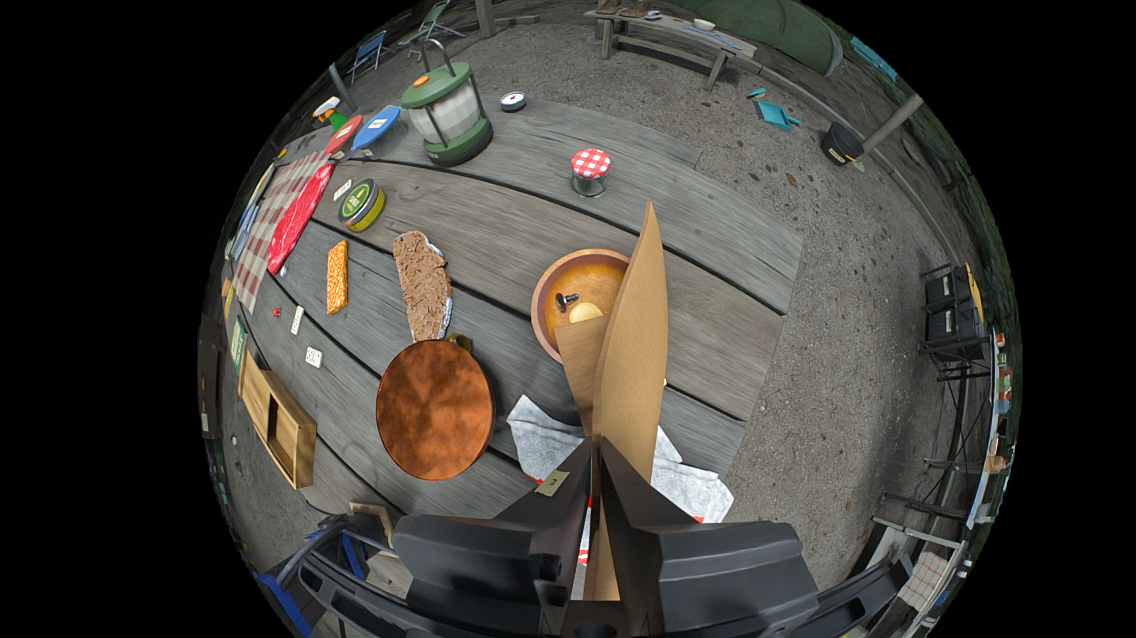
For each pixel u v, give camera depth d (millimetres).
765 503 1110
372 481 327
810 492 1126
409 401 250
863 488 1146
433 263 340
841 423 1158
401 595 969
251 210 262
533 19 1235
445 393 254
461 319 352
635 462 200
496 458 344
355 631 872
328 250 344
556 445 313
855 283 1221
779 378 1150
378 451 332
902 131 1588
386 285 349
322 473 318
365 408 335
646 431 219
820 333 1180
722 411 376
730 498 364
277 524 884
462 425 250
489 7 795
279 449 291
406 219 357
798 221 1220
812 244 1215
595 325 323
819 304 1191
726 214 384
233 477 783
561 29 1296
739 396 366
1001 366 407
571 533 80
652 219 229
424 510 331
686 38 1247
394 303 348
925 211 1305
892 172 1316
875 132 928
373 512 314
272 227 320
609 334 158
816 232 1224
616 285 355
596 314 338
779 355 1157
